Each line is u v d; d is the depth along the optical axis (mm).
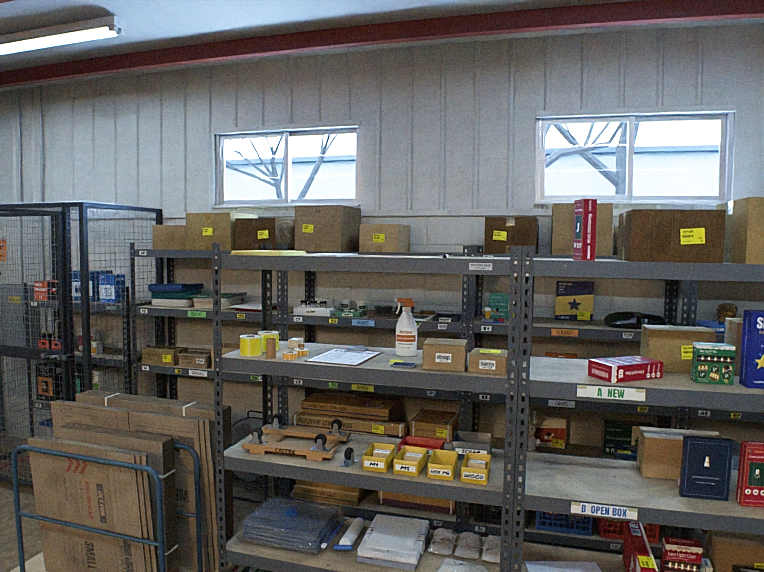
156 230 4067
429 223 3903
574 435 3722
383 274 4022
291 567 2286
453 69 3792
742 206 1829
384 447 2352
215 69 4298
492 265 1977
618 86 3503
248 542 2441
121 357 4327
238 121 4271
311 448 2343
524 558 2329
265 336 2438
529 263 1938
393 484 2136
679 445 2103
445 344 2106
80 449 2500
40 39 3412
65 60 4111
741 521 1798
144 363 4111
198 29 3547
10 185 4965
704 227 1846
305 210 3681
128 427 2761
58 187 4806
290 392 4292
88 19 3348
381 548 2293
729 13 2904
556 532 3362
